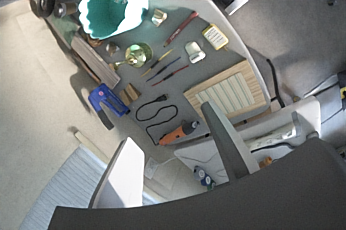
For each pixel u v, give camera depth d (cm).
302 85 79.7
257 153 52.4
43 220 26.5
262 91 36.4
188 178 88.3
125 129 70.6
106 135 61.6
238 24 78.6
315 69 65.2
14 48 34.0
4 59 29.2
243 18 74.1
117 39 43.7
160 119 61.5
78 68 62.1
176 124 59.7
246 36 81.7
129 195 6.5
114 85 54.7
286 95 92.7
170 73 45.5
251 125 46.4
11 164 24.9
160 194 68.2
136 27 38.7
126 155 8.2
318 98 75.5
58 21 43.4
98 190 5.2
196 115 52.5
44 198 32.3
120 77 54.7
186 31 34.8
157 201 66.1
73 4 34.9
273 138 41.5
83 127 54.7
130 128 73.0
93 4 30.1
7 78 30.7
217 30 29.2
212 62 37.8
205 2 27.5
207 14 29.6
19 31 35.9
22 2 34.3
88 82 64.2
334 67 51.2
